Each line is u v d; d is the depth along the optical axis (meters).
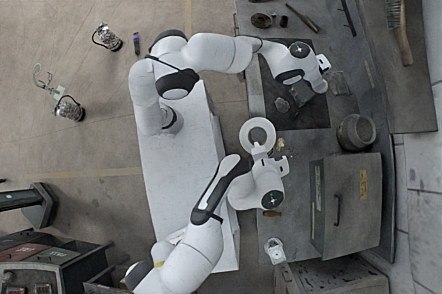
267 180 0.611
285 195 1.039
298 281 0.945
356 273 0.842
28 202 1.742
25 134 2.338
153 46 0.542
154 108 0.799
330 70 1.041
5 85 2.446
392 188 0.732
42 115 2.306
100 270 1.757
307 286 0.866
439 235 0.546
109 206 2.092
